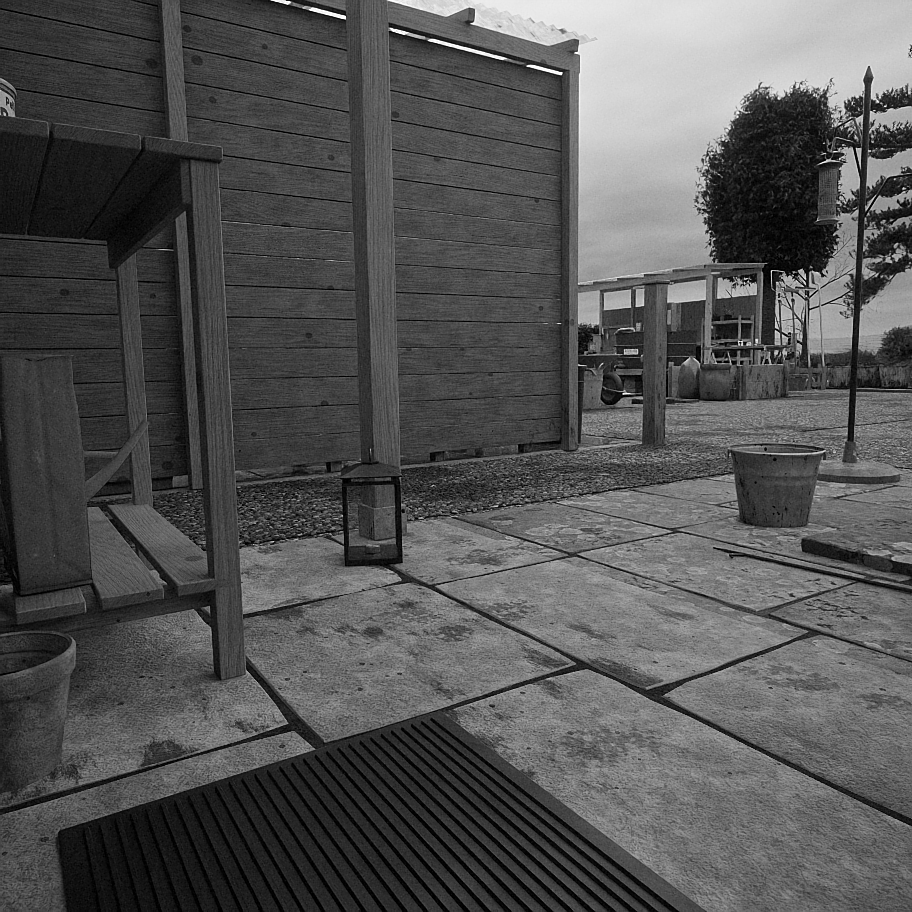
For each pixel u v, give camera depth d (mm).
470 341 3876
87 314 2909
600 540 2094
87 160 1101
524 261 4019
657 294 4337
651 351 4401
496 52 3747
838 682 1153
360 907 681
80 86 2801
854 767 914
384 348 2108
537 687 1154
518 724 1036
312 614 1515
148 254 2986
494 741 990
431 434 3799
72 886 717
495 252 3909
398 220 3582
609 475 3288
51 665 894
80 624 1119
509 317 3999
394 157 3539
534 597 1597
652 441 4452
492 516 2451
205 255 1123
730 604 1539
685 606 1521
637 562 1864
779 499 2194
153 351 3031
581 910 674
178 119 2934
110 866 740
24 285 2763
